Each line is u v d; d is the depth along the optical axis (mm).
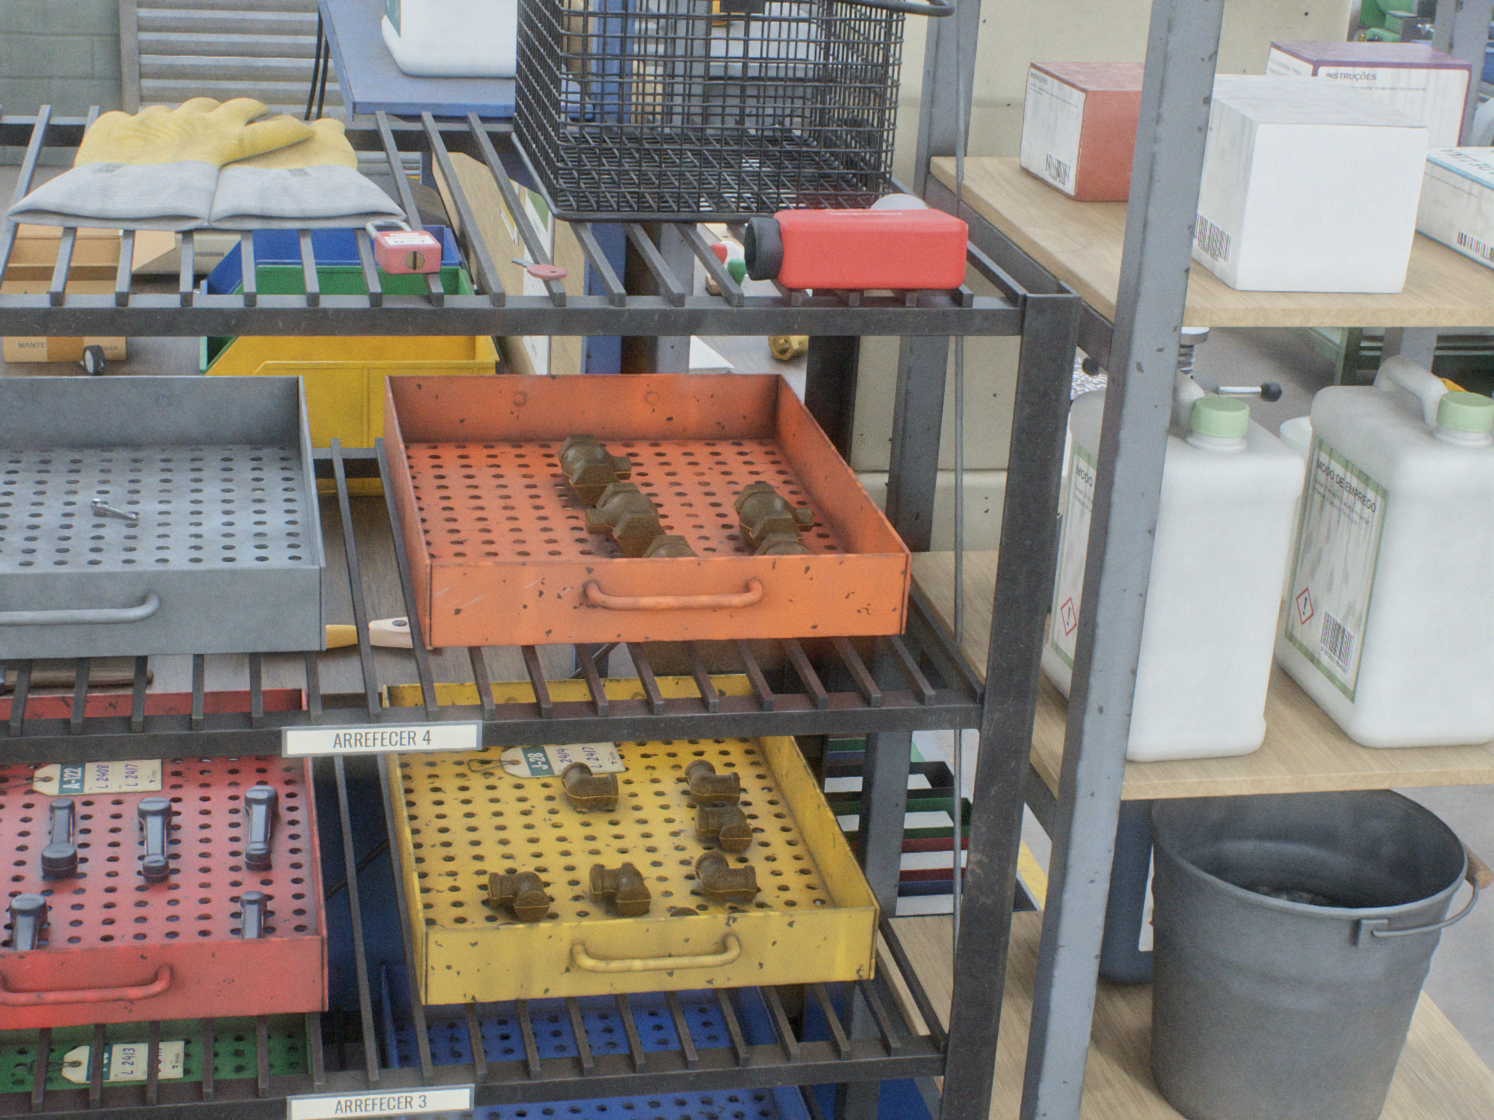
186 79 7925
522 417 2162
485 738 1696
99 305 1531
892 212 1639
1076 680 1804
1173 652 1860
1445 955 3683
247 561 1868
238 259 3355
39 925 1912
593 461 2010
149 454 2082
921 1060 1874
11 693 2287
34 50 7861
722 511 2033
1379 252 1775
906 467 2267
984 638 2112
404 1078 1804
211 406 2101
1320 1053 2060
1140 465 1720
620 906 1986
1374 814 2211
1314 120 1745
